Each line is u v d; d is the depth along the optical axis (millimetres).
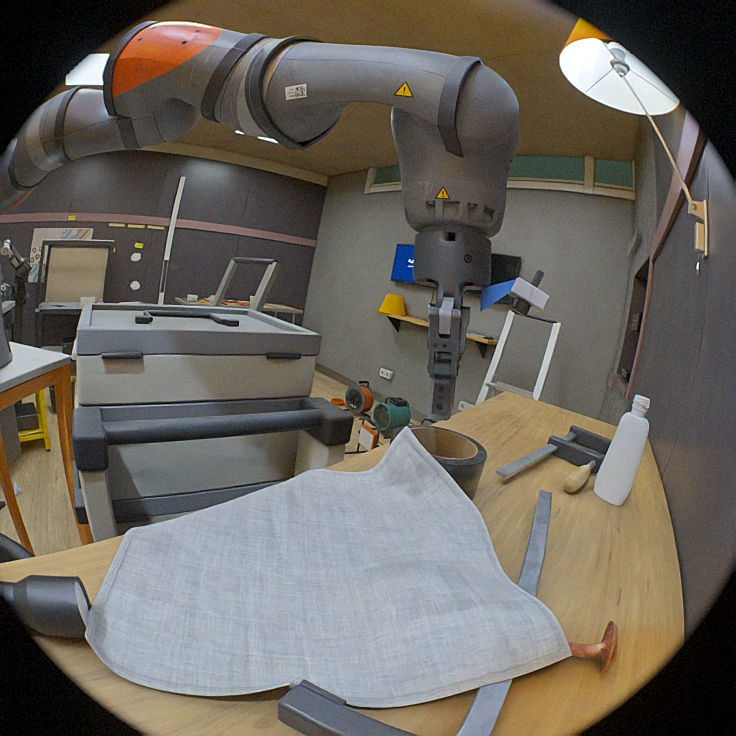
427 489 341
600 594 223
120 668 110
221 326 649
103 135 358
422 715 129
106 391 449
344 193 4834
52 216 2924
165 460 534
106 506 386
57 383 591
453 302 325
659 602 196
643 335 1336
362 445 2869
